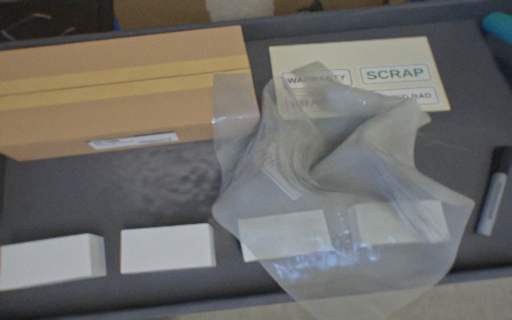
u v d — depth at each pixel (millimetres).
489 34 569
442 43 565
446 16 565
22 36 1172
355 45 563
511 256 448
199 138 505
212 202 479
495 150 499
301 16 533
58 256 417
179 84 477
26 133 455
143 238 423
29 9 1213
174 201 481
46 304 437
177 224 469
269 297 394
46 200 484
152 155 505
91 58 495
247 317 1157
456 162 493
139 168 499
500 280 1183
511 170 488
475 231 459
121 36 529
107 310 434
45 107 468
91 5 1214
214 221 470
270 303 393
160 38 505
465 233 459
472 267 444
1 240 466
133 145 500
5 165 501
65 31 1176
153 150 508
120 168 499
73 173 498
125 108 465
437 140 506
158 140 493
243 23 532
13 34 1176
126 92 474
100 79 482
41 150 478
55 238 466
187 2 1414
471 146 501
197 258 413
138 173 496
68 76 484
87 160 504
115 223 471
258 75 550
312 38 573
